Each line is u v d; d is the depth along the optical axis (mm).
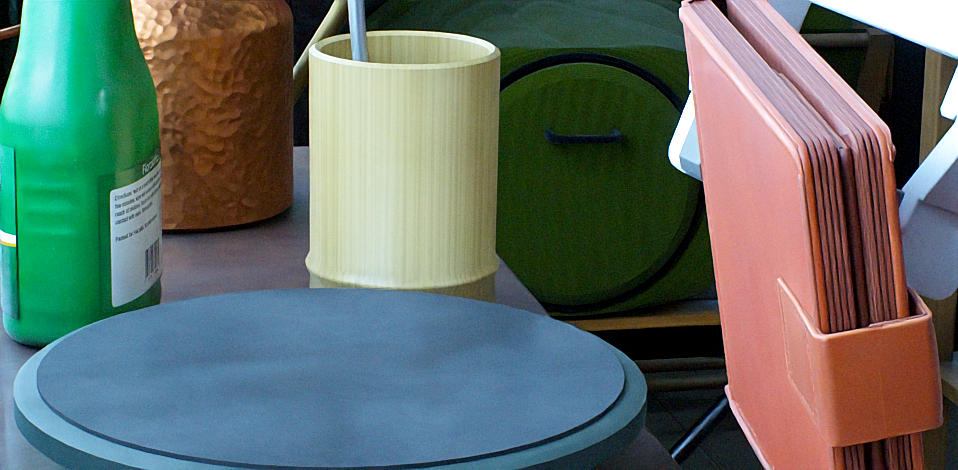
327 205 969
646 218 2398
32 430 777
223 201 1107
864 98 3357
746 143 527
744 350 576
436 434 762
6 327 953
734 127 537
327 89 957
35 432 775
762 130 510
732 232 563
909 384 490
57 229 932
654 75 2375
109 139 931
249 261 1068
